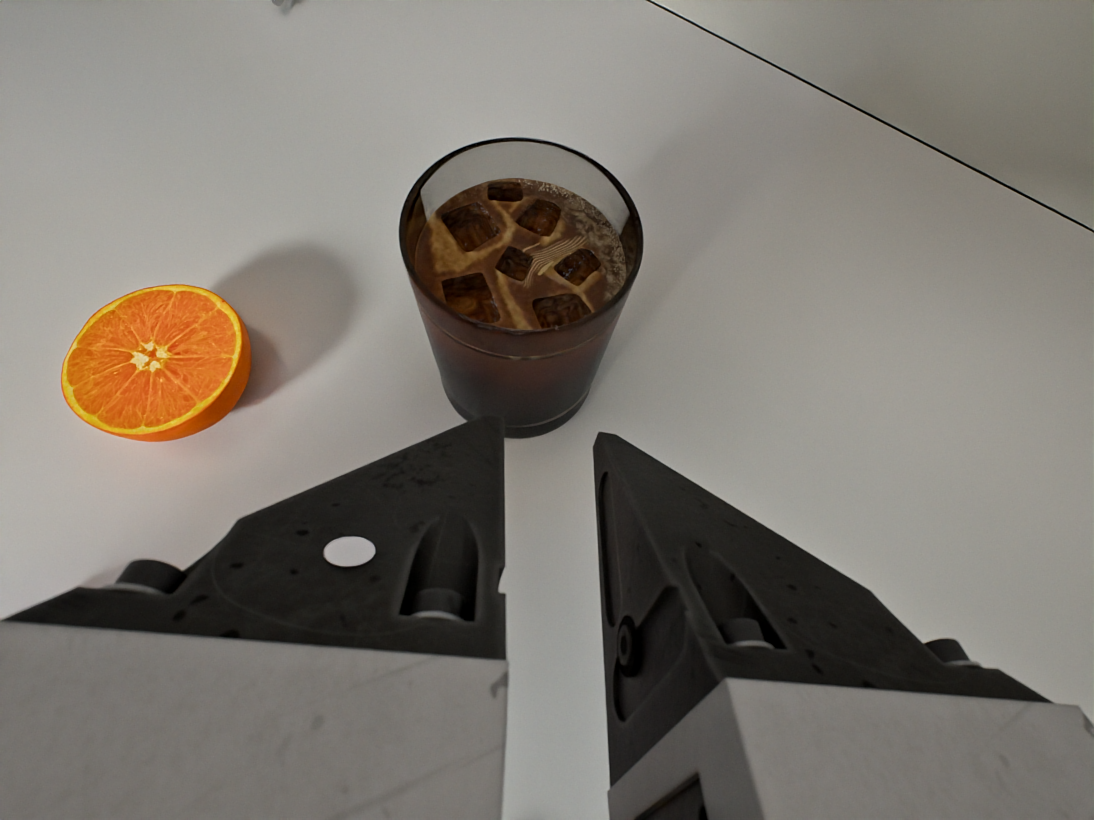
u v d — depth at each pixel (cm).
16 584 20.5
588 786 19.6
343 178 29.6
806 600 6.5
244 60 32.5
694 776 5.2
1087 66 27.9
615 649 7.9
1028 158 32.5
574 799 19.4
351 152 30.4
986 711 5.2
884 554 24.1
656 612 6.8
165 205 27.9
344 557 5.5
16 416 22.9
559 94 33.8
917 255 31.3
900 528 24.6
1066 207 33.3
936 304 30.0
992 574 24.1
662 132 33.3
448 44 34.7
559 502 23.6
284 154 29.9
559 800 19.4
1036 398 28.1
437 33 35.0
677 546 7.2
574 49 35.7
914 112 34.2
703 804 5.0
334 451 23.6
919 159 34.5
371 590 5.2
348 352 25.5
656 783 5.8
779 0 33.8
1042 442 27.1
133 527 21.6
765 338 28.0
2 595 20.3
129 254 26.5
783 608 6.3
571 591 22.2
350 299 26.7
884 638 6.1
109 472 22.4
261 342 25.3
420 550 6.1
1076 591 24.2
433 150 31.0
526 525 23.1
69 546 21.2
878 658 5.7
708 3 36.3
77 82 30.6
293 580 5.1
